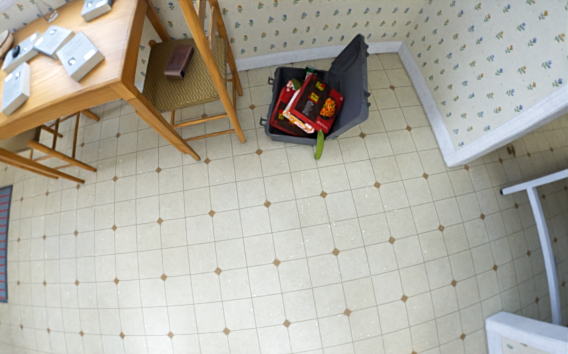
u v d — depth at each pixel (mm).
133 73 654
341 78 1182
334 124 1141
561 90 490
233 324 1011
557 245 990
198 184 1211
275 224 1134
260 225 1136
